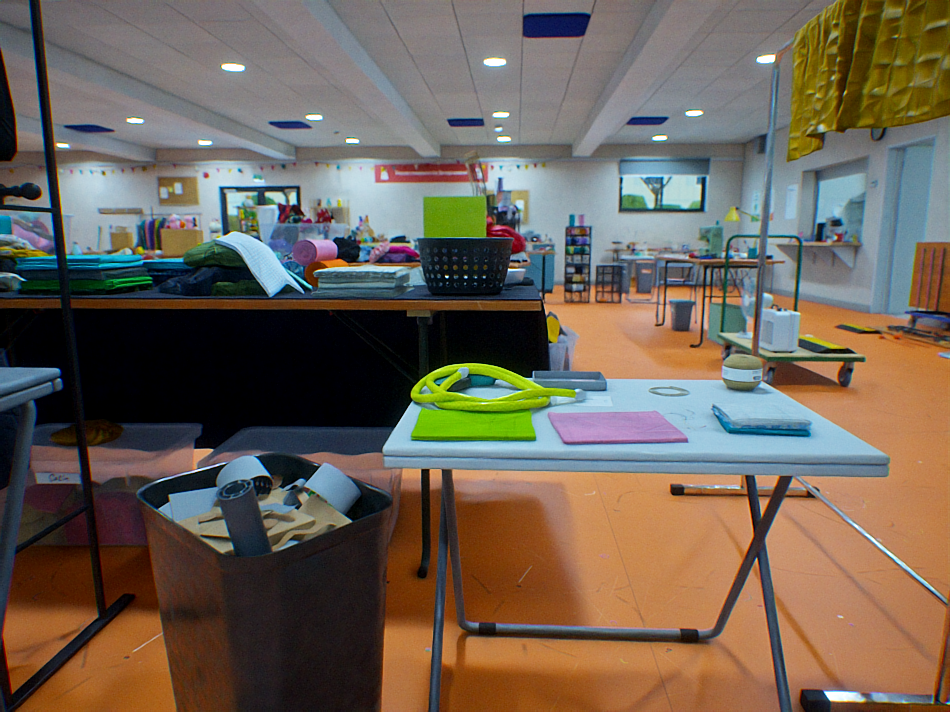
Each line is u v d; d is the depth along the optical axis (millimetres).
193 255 1698
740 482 2423
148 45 6430
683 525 2056
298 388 2394
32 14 1278
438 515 2135
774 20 5717
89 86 7074
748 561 1243
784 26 5874
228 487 848
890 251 8064
